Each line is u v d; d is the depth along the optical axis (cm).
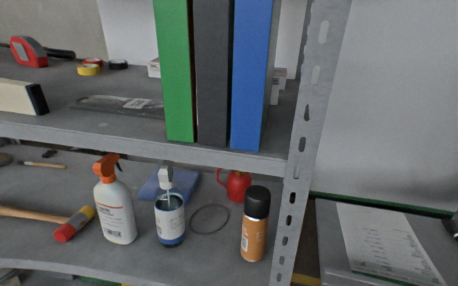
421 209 111.6
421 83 89.2
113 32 98.7
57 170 104.0
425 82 88.9
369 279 48.7
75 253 73.0
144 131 50.1
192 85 42.4
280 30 88.6
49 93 64.6
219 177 103.1
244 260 72.2
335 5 32.0
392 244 59.1
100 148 50.1
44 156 110.7
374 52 87.1
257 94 40.3
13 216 84.3
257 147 44.5
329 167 109.1
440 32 82.6
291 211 47.4
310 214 214.9
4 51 93.4
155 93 67.8
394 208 114.7
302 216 47.4
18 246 75.4
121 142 48.5
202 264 70.8
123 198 68.4
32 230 79.7
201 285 66.0
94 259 71.5
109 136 48.4
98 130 49.8
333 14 32.4
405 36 84.0
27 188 95.0
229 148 45.7
